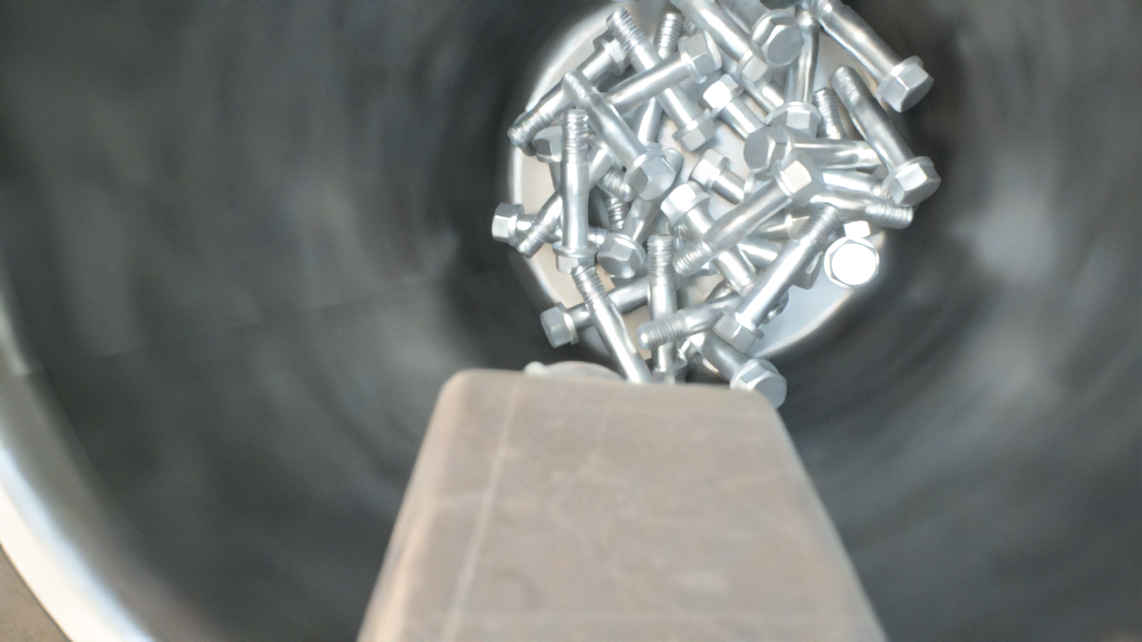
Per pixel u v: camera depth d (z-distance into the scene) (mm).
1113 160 192
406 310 278
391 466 219
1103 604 133
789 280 295
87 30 171
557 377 67
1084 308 190
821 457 250
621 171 337
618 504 50
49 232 165
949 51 273
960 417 213
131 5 179
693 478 54
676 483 53
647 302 331
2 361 150
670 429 60
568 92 323
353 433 219
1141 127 182
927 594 165
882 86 286
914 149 326
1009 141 246
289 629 157
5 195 157
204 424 182
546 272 378
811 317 351
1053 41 213
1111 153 193
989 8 238
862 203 301
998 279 238
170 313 188
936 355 250
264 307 217
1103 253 190
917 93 285
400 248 289
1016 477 176
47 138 165
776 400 279
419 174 307
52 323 161
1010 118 244
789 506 52
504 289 354
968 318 245
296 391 212
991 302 236
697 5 315
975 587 158
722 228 295
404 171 297
